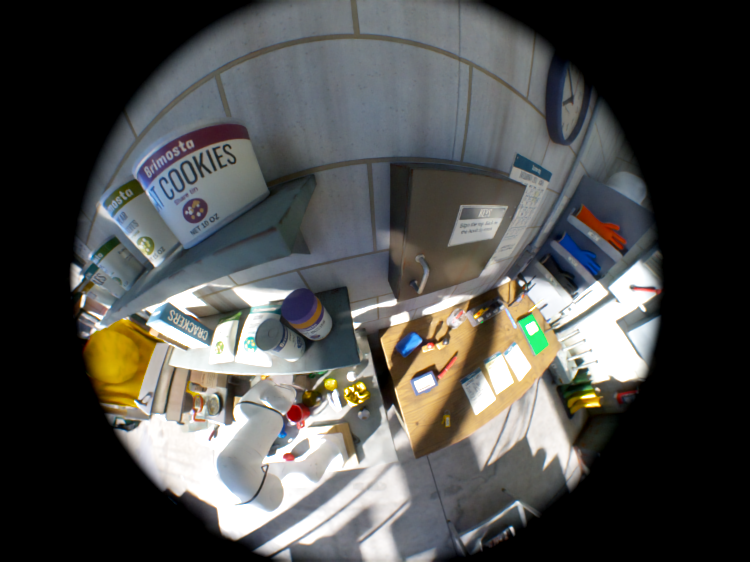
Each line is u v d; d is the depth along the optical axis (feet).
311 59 0.198
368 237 1.014
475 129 0.507
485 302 2.320
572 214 1.060
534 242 1.581
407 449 2.397
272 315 1.037
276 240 0.206
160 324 0.485
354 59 0.230
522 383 1.287
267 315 1.024
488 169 0.721
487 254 1.047
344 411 1.572
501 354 1.753
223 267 0.206
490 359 1.756
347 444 1.197
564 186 0.760
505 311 2.279
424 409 1.487
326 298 1.273
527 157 0.604
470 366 1.776
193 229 0.210
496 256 1.639
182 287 0.194
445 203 0.614
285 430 1.299
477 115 0.435
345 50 0.190
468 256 0.993
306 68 0.227
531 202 0.984
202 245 0.219
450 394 1.560
